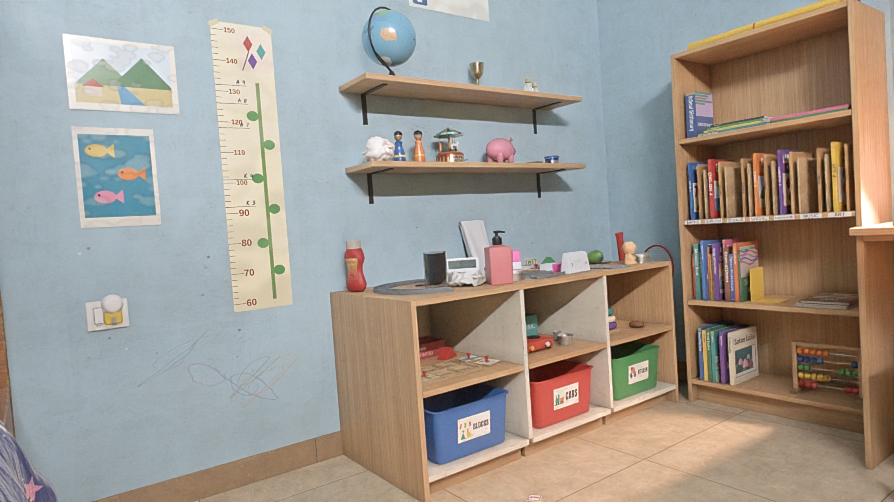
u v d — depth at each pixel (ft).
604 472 6.053
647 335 7.717
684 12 8.687
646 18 9.201
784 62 7.612
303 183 6.801
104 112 5.617
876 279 5.783
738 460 6.115
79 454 5.473
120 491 5.670
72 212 5.457
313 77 6.886
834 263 7.334
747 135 7.479
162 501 5.865
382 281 7.414
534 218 9.014
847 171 6.436
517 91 7.886
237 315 6.343
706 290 7.870
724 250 7.641
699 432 6.961
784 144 7.693
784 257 7.807
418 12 7.773
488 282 6.565
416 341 5.564
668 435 6.935
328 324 6.972
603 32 9.874
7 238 5.168
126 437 5.704
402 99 7.614
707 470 5.932
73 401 5.449
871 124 6.465
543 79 9.156
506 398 6.684
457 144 7.585
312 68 6.879
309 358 6.827
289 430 6.677
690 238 8.084
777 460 6.050
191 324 6.065
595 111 9.886
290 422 6.685
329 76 7.007
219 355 6.228
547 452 6.680
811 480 5.563
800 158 6.840
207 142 6.174
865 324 5.629
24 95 5.249
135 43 5.771
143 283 5.804
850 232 5.588
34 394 5.274
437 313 7.662
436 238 7.916
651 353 7.913
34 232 5.284
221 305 6.244
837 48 7.119
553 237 9.259
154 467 5.848
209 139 6.186
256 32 6.484
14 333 5.192
